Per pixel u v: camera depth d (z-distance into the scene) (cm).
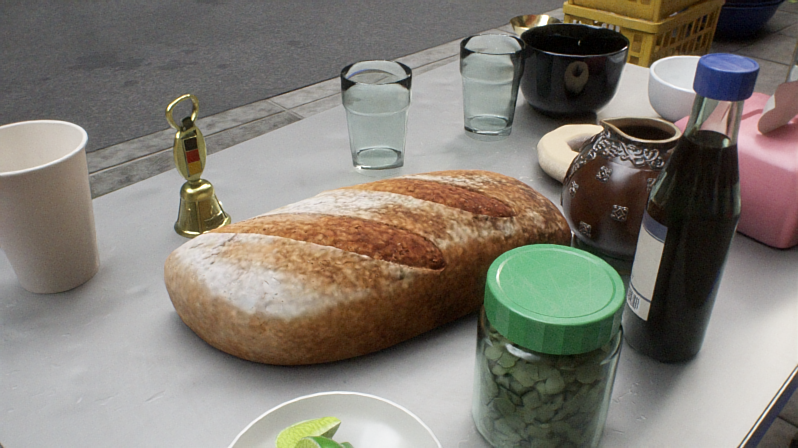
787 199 57.0
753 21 246.0
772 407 45.0
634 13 205.2
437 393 46.0
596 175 53.7
